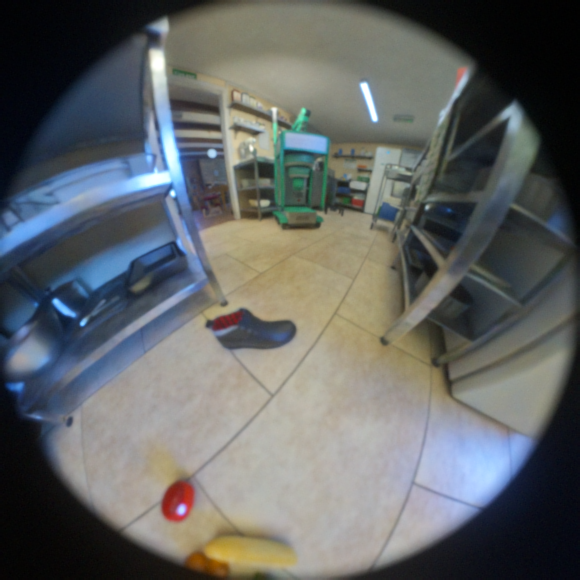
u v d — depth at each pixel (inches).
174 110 36.46
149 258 19.94
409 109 27.53
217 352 15.19
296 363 14.50
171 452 5.71
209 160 173.88
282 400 11.28
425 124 32.35
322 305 21.70
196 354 14.64
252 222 69.84
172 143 6.19
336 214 98.59
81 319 7.88
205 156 150.54
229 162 55.44
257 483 5.11
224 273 29.34
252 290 24.67
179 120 52.20
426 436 5.89
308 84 29.66
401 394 10.14
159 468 4.13
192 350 15.00
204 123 68.31
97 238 12.55
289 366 14.23
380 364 13.44
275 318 19.75
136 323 10.29
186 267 18.03
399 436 6.89
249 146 47.93
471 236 4.48
